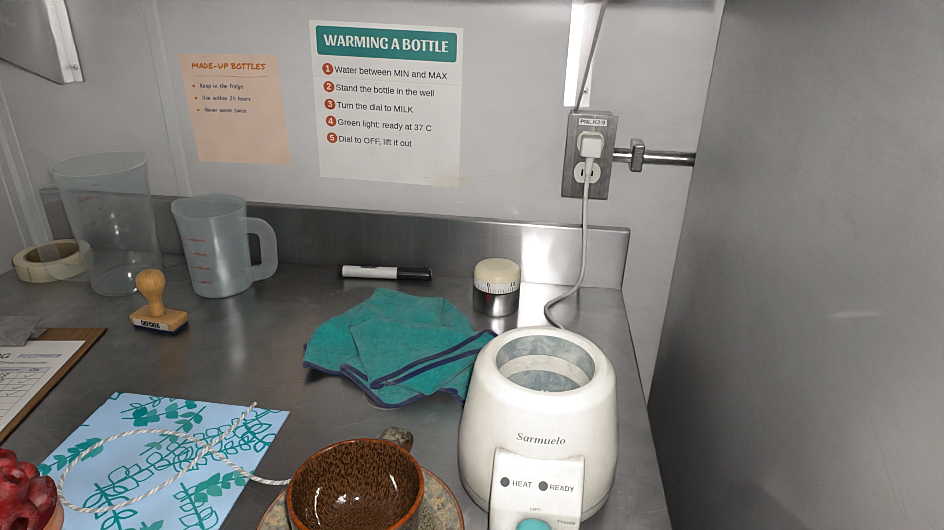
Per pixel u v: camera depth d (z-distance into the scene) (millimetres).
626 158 761
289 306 782
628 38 729
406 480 467
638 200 817
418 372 615
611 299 825
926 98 297
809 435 392
